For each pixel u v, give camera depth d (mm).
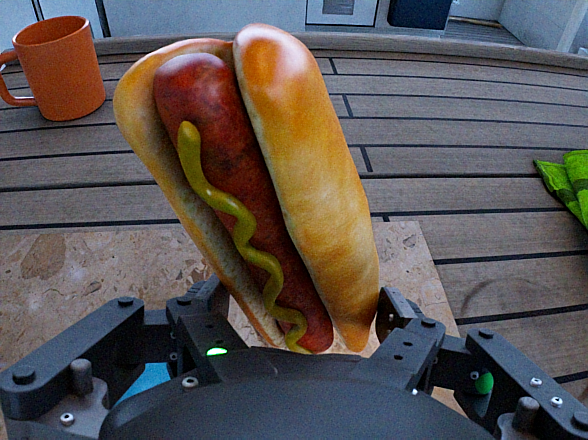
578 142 429
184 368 107
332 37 534
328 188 111
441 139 409
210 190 102
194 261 286
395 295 159
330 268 130
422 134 414
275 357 102
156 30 1939
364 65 520
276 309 148
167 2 1837
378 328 168
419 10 2074
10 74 486
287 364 99
